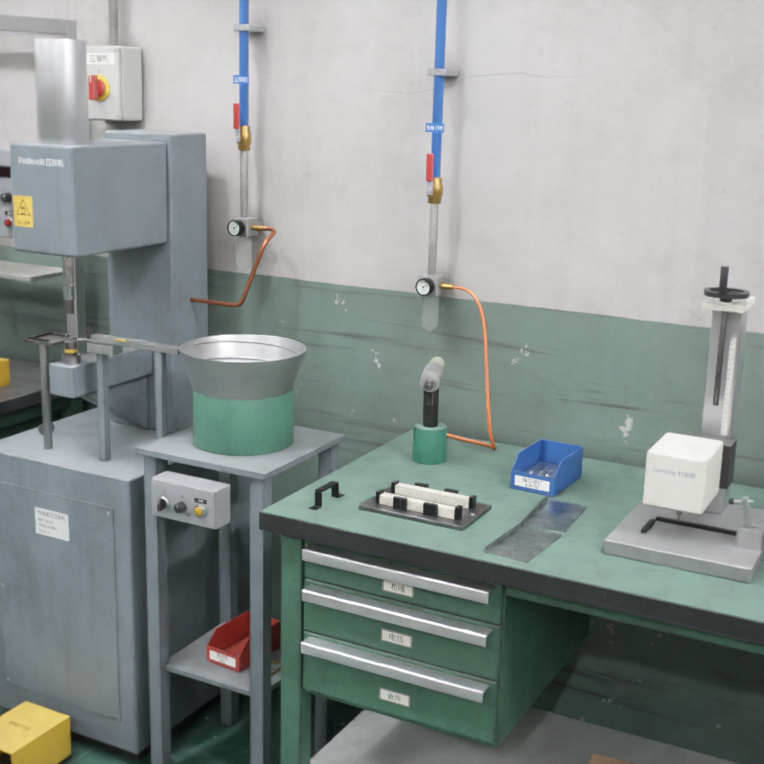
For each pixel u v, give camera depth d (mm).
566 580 2145
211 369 2648
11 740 2879
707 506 2420
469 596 2250
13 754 2828
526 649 2430
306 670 2514
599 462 2823
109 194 2829
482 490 2604
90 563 2919
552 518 2442
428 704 2386
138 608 2907
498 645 2282
